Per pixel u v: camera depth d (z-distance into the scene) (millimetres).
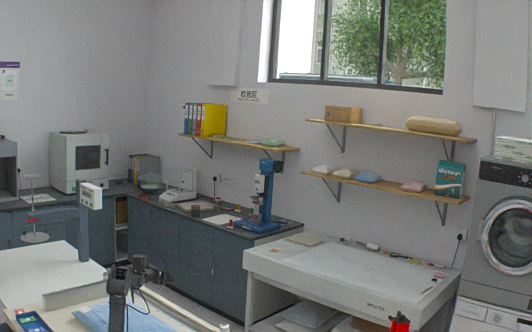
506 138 2314
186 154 4988
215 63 4508
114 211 4582
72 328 1943
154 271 2045
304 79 4077
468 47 2943
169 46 5072
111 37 4910
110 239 4584
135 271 1957
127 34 5071
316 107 3845
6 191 4045
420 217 3306
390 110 3404
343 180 3358
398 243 3439
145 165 5080
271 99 4154
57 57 4425
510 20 2655
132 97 5296
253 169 4361
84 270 2704
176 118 5060
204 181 4827
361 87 3711
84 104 4802
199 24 4717
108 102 5046
